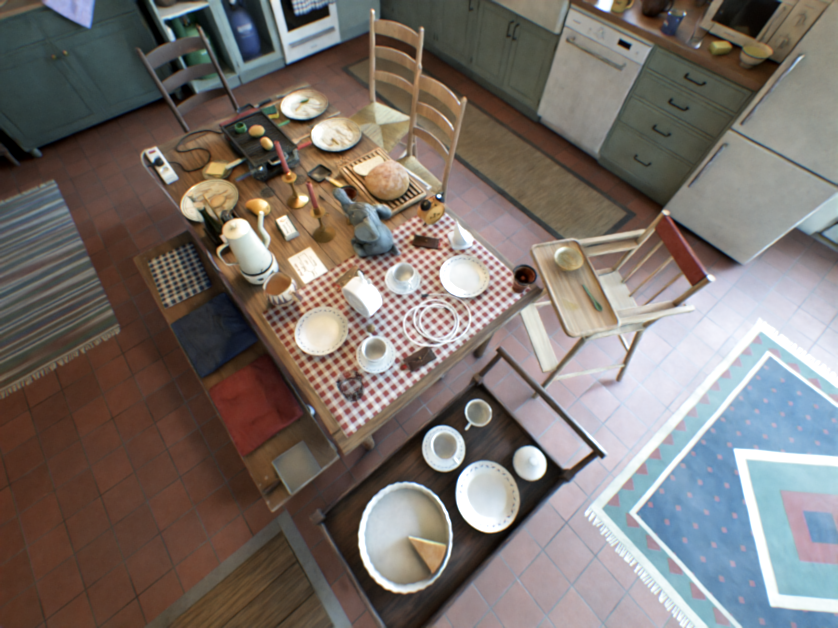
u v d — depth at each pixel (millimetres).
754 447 1906
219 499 1809
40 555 1703
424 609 1068
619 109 2508
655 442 1920
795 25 1823
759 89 1893
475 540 1147
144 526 1756
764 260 2466
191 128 3133
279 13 3166
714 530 1734
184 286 1852
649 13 2172
